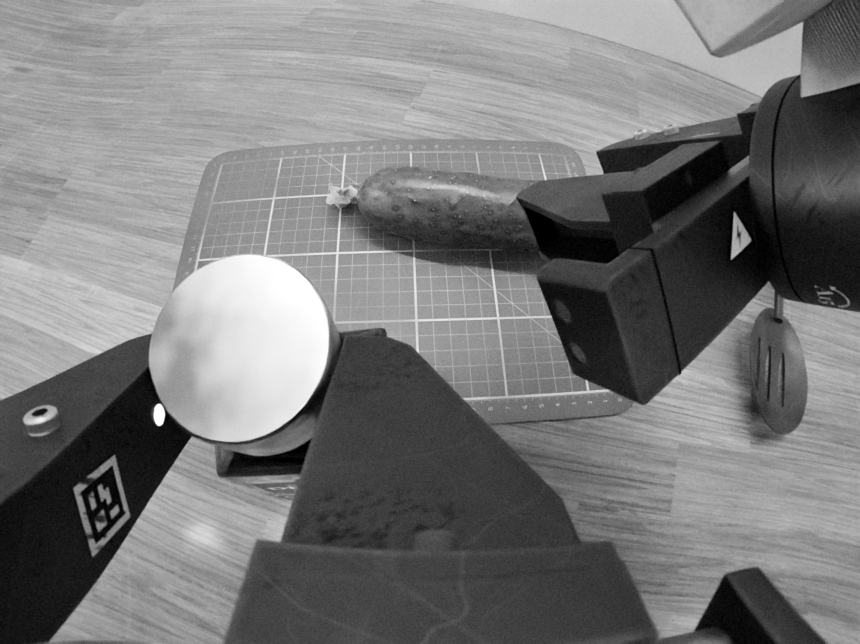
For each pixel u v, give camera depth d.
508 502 0.056
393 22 0.438
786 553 0.229
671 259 0.077
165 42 0.431
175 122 0.366
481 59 0.411
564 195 0.137
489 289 0.299
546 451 0.259
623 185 0.094
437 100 0.380
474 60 0.410
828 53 0.066
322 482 0.058
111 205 0.324
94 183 0.334
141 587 0.209
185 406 0.082
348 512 0.053
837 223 0.068
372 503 0.055
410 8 0.454
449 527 0.052
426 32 0.430
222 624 0.206
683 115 0.398
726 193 0.081
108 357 0.091
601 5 0.411
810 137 0.070
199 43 0.426
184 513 0.231
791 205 0.076
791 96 0.076
